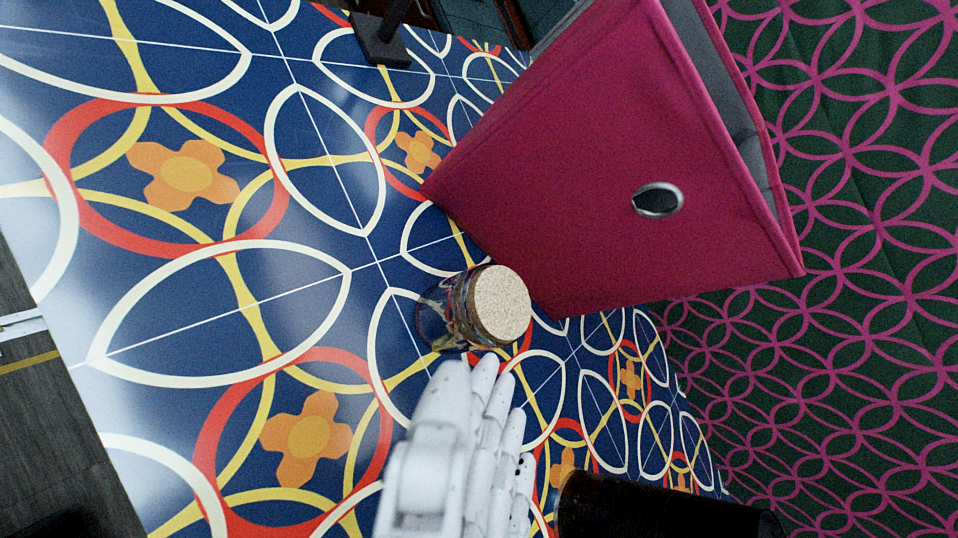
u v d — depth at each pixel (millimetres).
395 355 321
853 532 567
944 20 361
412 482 60
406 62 425
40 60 221
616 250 339
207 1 300
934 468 476
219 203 263
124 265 220
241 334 250
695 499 319
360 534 263
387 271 339
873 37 396
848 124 429
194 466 215
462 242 415
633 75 219
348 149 349
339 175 335
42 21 227
